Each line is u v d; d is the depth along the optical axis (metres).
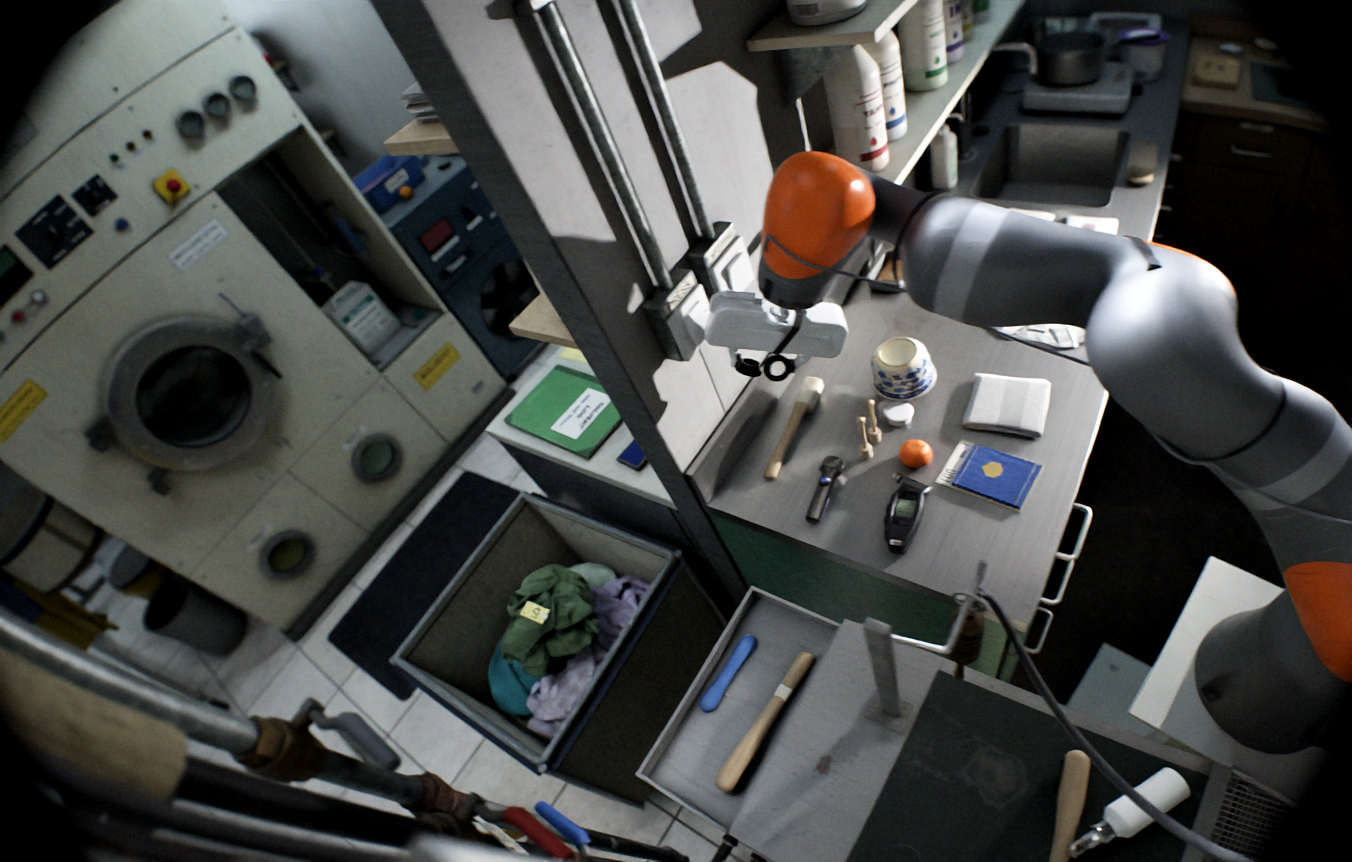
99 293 1.642
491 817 0.520
